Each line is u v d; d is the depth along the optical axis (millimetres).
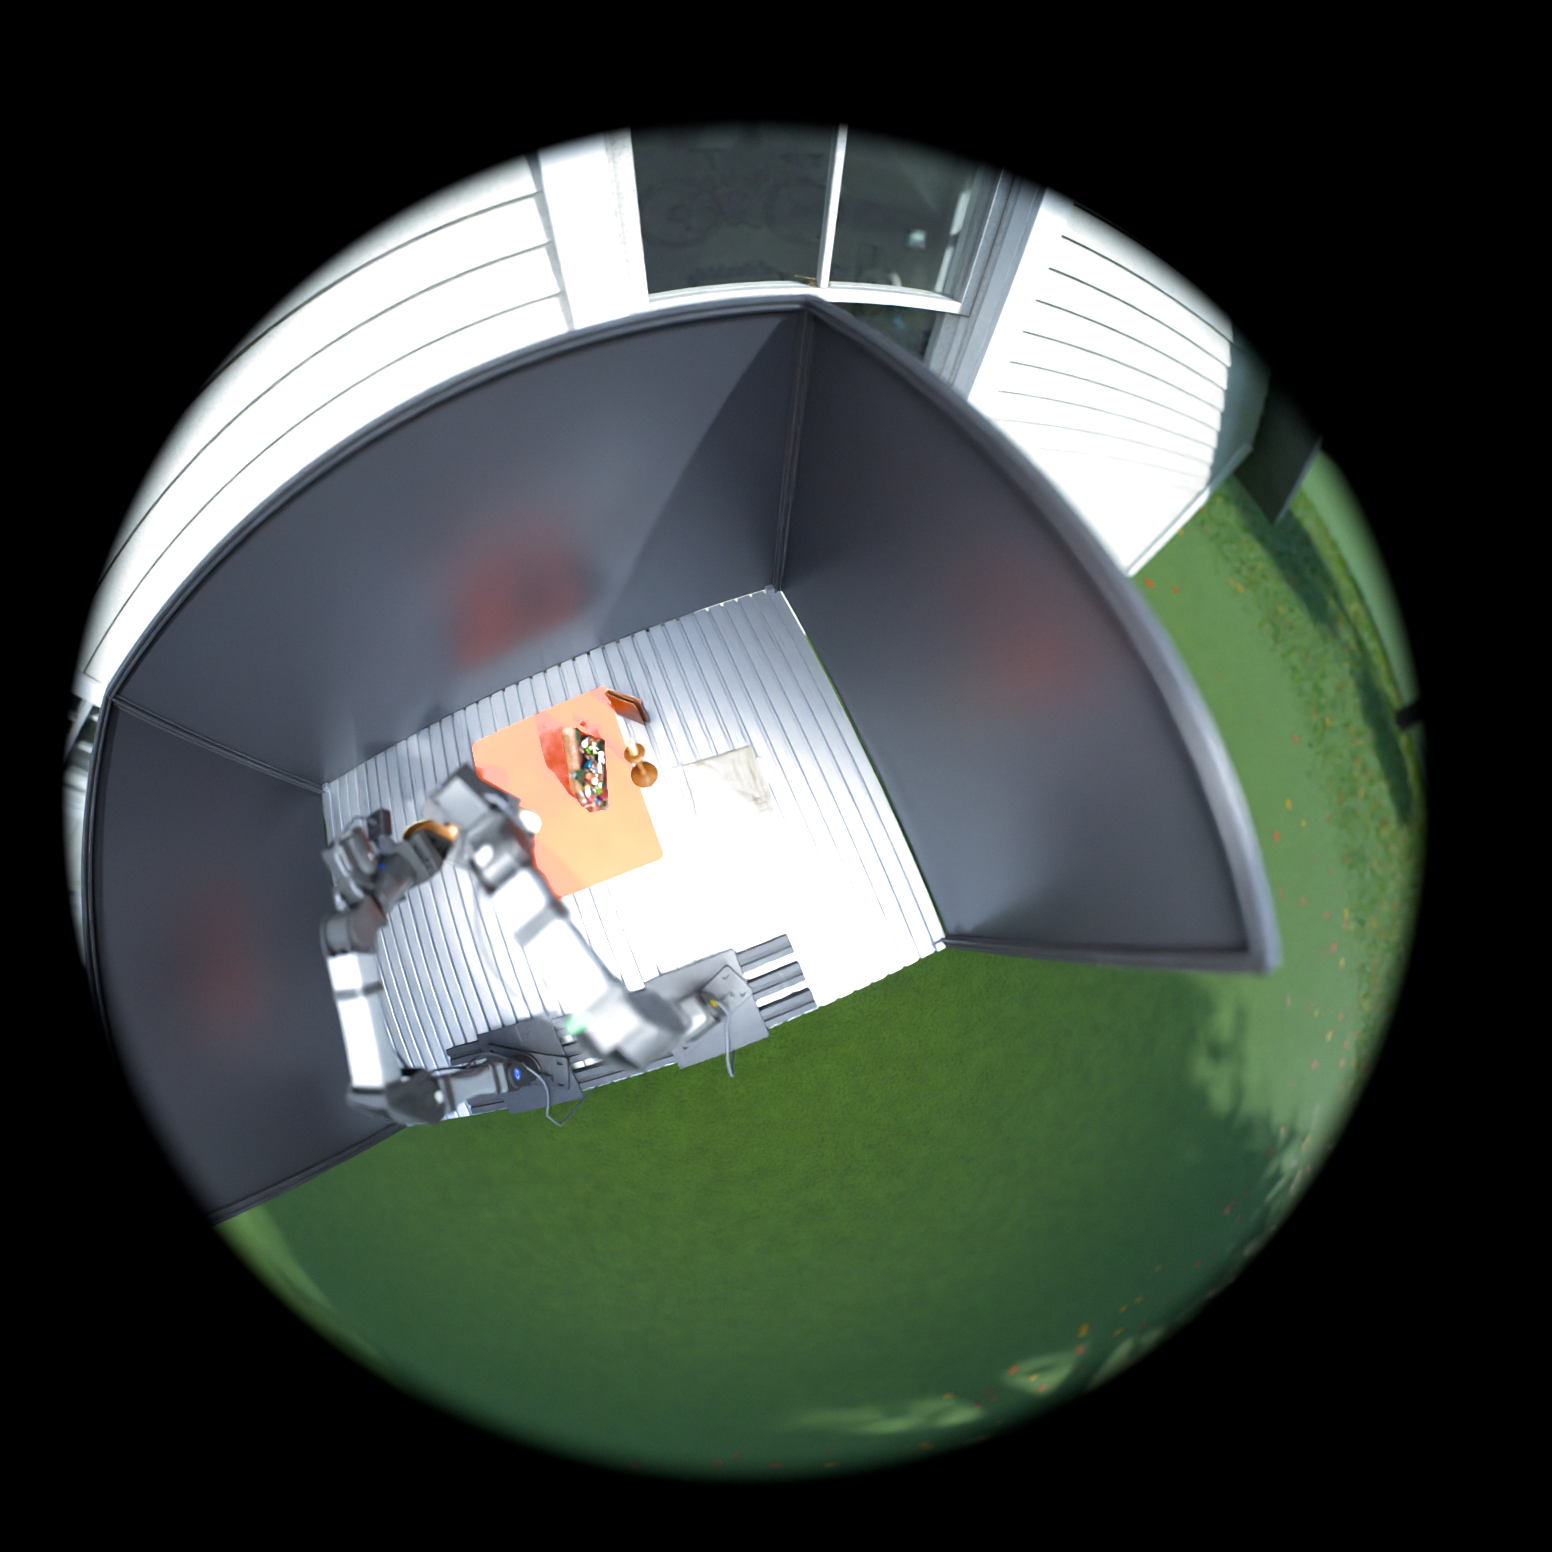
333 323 249
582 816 974
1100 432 937
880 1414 934
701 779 980
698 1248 1299
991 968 1577
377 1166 1291
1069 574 335
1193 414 773
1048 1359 961
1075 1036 1502
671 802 986
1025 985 1559
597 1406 941
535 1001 884
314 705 723
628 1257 1275
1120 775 367
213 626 401
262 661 539
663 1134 1426
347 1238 1129
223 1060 390
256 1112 405
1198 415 772
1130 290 385
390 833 587
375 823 572
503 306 391
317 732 796
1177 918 327
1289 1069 1332
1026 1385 897
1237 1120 1301
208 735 558
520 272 344
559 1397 941
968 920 810
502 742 1011
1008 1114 1433
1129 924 400
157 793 405
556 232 288
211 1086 333
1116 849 399
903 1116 1447
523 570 741
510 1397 889
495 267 317
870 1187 1374
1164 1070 1434
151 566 322
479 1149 1368
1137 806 355
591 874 946
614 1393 992
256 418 295
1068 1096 1438
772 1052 1509
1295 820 1734
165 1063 255
